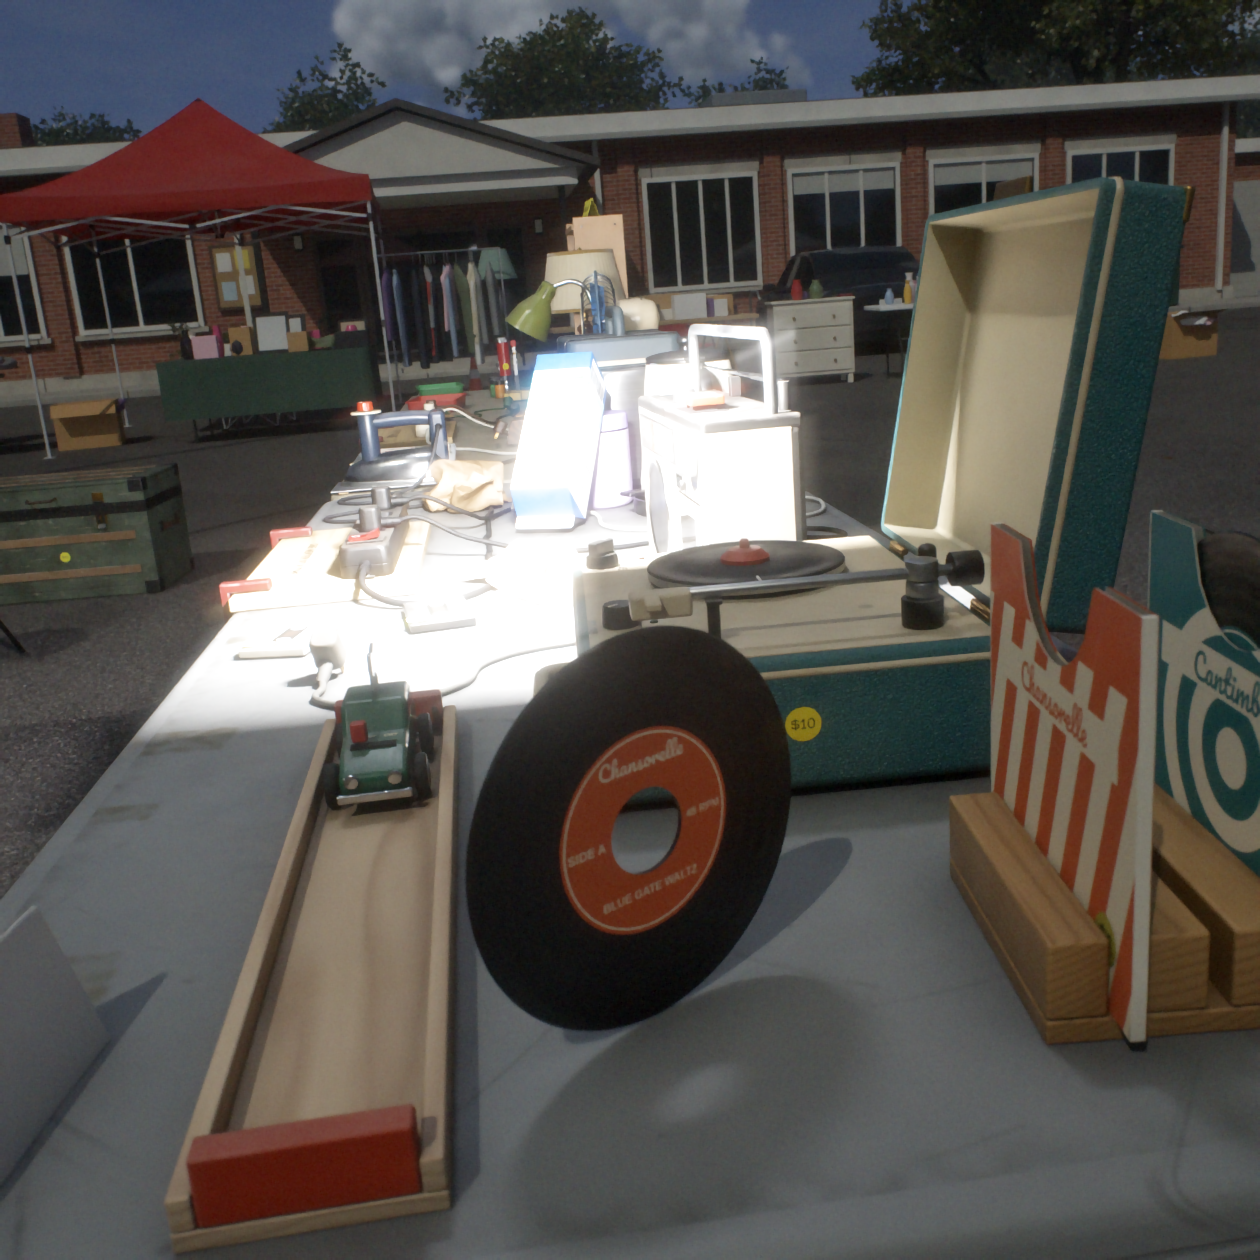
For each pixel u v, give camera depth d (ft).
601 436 5.834
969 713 2.420
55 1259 1.377
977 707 2.419
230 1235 1.374
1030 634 1.837
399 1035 1.708
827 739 2.411
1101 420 2.296
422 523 5.628
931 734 2.425
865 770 2.433
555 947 1.614
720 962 1.822
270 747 2.975
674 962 1.760
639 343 7.326
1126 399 2.290
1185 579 1.894
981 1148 1.443
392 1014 1.761
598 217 12.116
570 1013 1.648
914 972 1.815
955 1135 1.468
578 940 1.638
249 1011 1.725
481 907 1.527
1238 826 1.782
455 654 3.650
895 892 2.054
